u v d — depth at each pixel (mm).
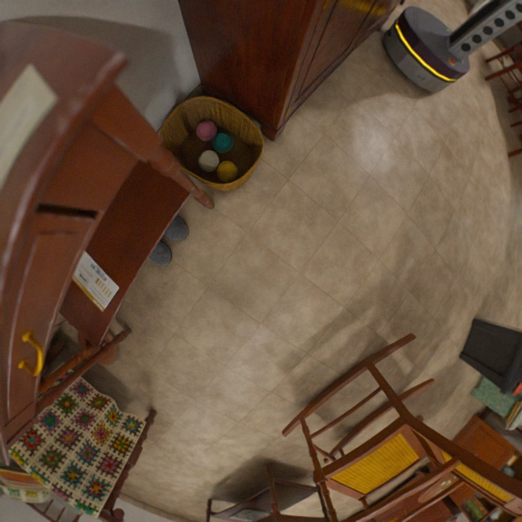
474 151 858
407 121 822
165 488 1047
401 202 871
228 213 838
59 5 121
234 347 909
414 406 1050
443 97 808
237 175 819
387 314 936
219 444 988
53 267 198
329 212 859
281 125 714
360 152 833
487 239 933
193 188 500
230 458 1010
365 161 839
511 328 707
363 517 317
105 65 94
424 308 949
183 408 942
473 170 873
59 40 83
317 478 551
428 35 517
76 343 869
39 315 207
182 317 880
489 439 849
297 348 927
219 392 937
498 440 760
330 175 840
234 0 259
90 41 88
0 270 106
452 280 944
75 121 104
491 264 959
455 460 296
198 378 921
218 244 851
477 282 963
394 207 872
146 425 817
